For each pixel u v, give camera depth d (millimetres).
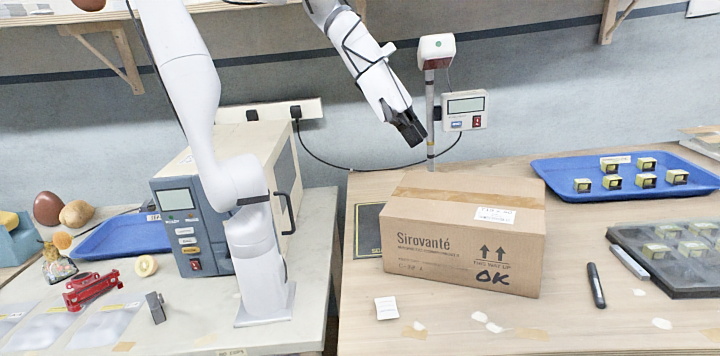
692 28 1219
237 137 1120
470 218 761
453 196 843
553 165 1227
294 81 1289
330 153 1390
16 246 1128
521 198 807
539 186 844
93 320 885
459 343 681
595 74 1272
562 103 1310
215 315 881
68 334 885
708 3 1185
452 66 1264
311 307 869
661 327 677
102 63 1277
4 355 855
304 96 1309
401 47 1242
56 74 1294
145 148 1391
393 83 801
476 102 1083
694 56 1251
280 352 800
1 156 1411
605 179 1079
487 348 667
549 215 1008
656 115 1325
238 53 1256
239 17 1214
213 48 1252
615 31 1221
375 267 888
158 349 813
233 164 731
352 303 793
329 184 1440
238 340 808
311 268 995
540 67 1264
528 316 720
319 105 1275
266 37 1236
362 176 1341
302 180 1434
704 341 650
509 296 768
